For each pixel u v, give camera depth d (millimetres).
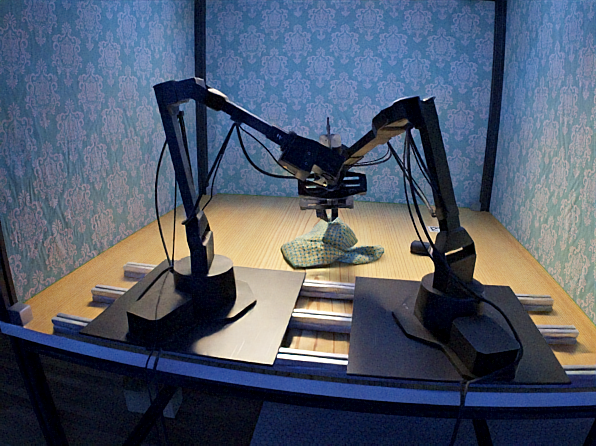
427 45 1605
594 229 843
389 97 1693
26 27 800
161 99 722
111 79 1167
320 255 1138
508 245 1307
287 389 688
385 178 1792
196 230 777
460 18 1548
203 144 1851
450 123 1677
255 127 748
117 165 1247
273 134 751
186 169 779
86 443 1509
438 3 1547
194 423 1694
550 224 1092
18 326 776
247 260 1173
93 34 1050
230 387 731
